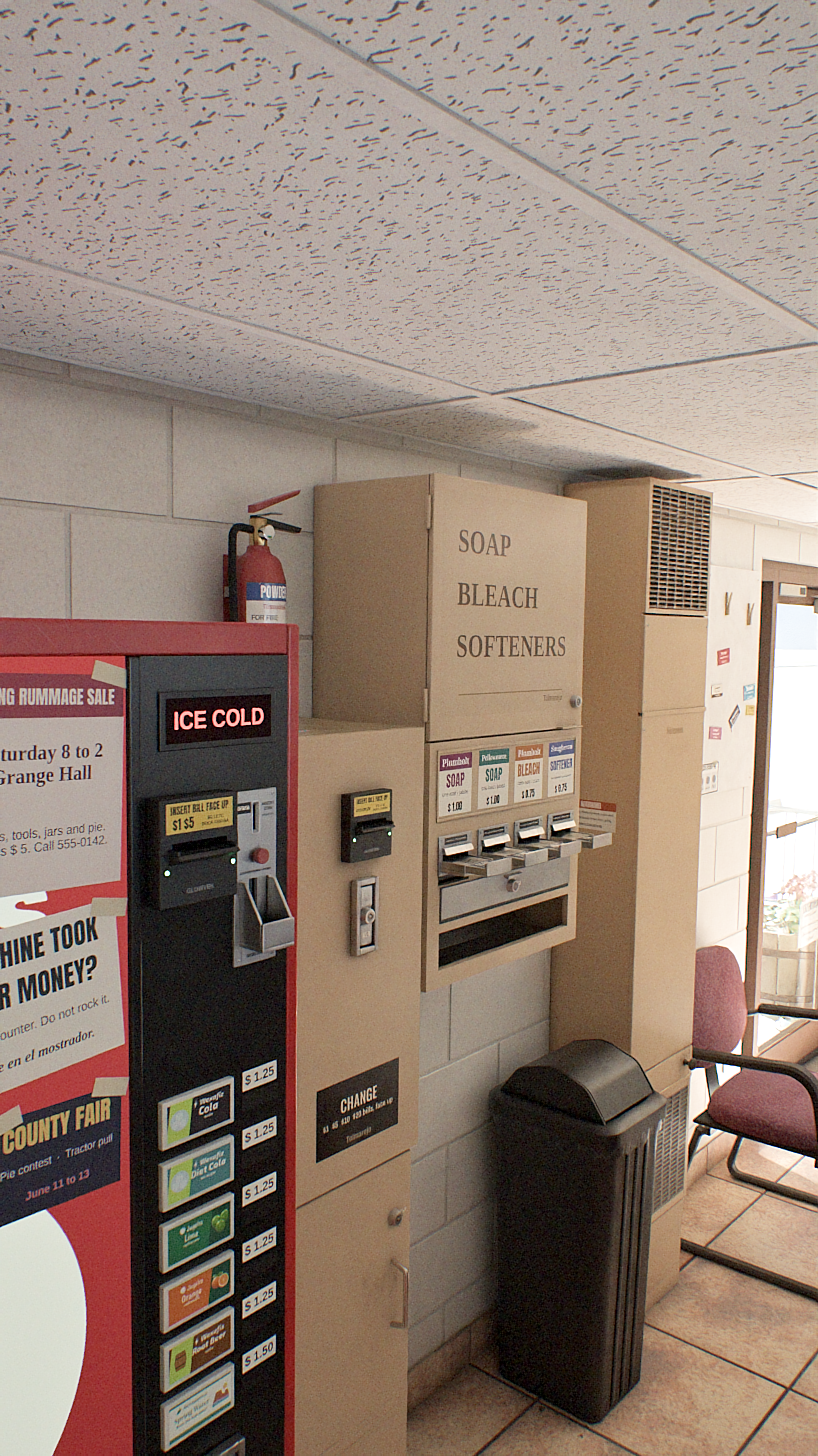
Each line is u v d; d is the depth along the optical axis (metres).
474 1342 2.823
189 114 0.916
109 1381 1.117
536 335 1.578
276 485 2.127
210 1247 1.194
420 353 1.693
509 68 0.832
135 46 0.811
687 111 0.892
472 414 2.159
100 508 1.837
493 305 1.435
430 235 1.186
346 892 1.797
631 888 2.815
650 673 2.783
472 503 2.089
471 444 2.501
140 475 1.892
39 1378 1.054
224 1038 1.198
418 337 1.599
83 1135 1.073
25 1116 1.023
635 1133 2.561
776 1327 2.979
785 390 1.904
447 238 1.194
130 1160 1.117
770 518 3.881
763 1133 3.202
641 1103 2.640
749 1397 2.701
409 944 1.929
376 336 1.598
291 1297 1.305
